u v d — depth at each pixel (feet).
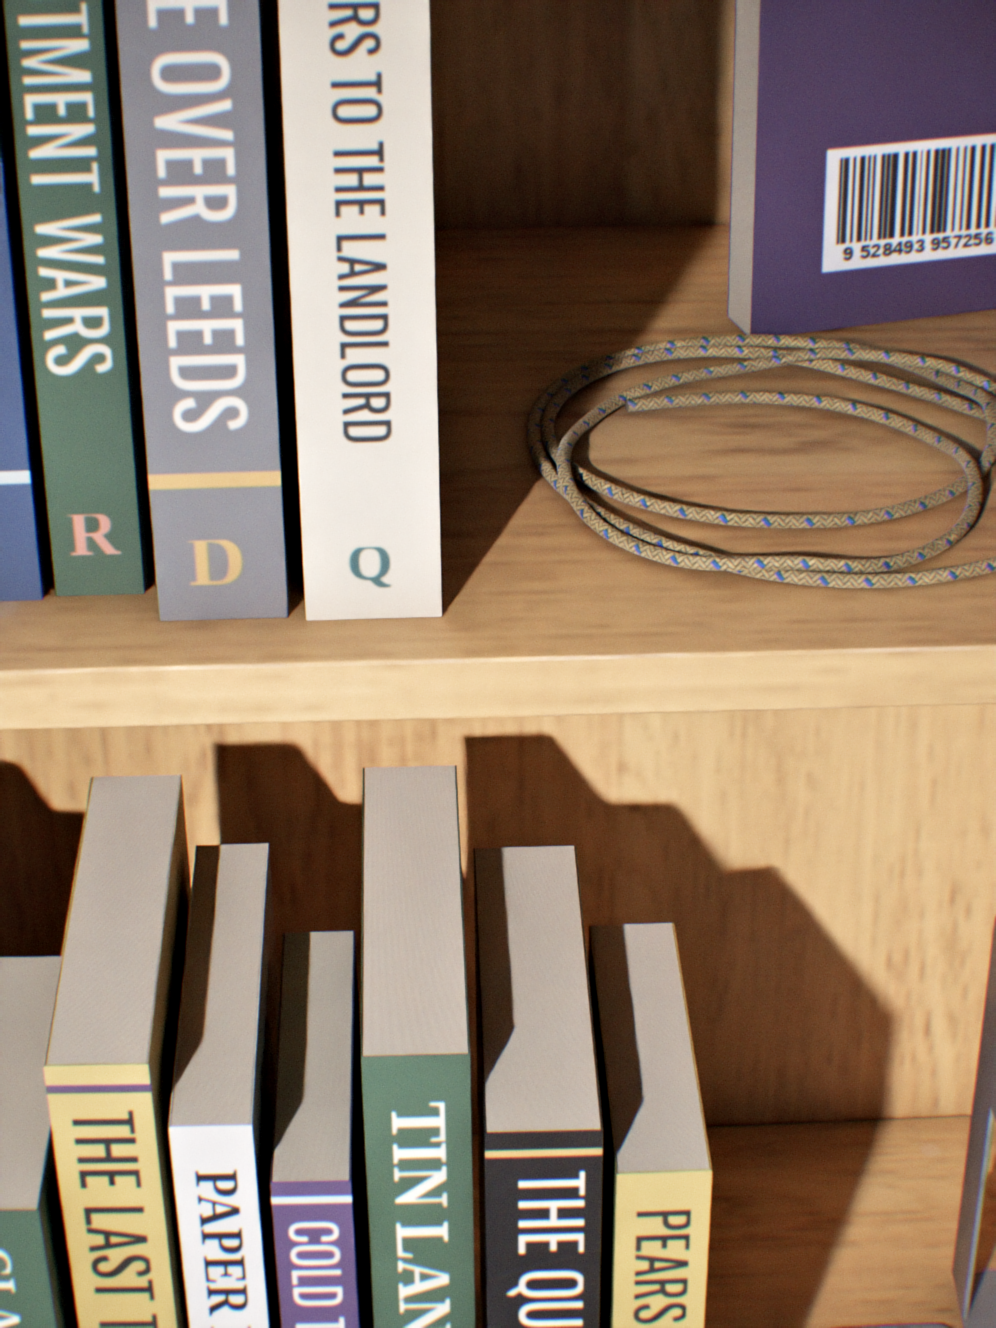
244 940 2.436
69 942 2.334
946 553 2.027
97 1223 2.272
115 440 1.920
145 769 2.926
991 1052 2.733
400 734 2.914
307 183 1.780
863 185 2.332
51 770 2.923
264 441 1.880
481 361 2.343
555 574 2.003
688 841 2.995
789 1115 3.199
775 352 2.325
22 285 1.902
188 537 1.915
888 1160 3.135
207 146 1.769
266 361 1.849
